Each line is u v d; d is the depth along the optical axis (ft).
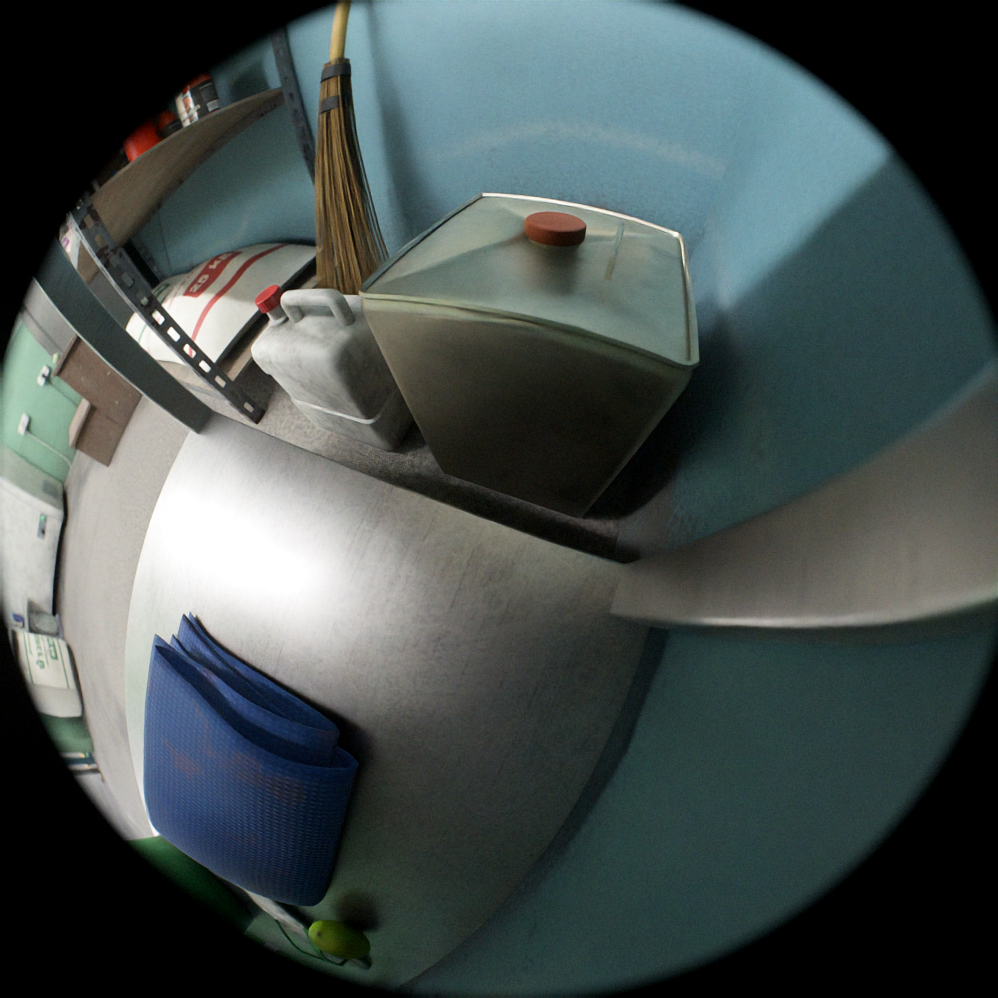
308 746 0.430
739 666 0.363
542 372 0.635
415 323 0.607
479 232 0.662
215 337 1.311
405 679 0.582
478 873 0.367
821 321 0.311
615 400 0.629
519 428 0.892
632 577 0.578
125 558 1.373
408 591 0.652
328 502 0.725
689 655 0.523
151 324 0.687
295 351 0.952
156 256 1.605
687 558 0.384
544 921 0.206
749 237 0.565
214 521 0.707
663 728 0.468
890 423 0.173
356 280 1.471
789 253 0.376
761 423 0.518
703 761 0.307
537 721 0.549
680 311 0.540
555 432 0.842
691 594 0.337
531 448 0.981
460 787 0.486
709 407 0.816
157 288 1.583
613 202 1.123
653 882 0.164
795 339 0.401
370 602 0.642
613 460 0.862
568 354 0.558
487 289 0.553
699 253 1.087
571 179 1.069
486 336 0.587
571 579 0.658
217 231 1.516
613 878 0.233
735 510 0.555
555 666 0.593
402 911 0.255
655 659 0.654
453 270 0.585
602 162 0.913
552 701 0.565
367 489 0.736
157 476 1.658
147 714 0.267
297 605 0.633
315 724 0.502
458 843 0.415
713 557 0.318
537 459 1.039
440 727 0.544
